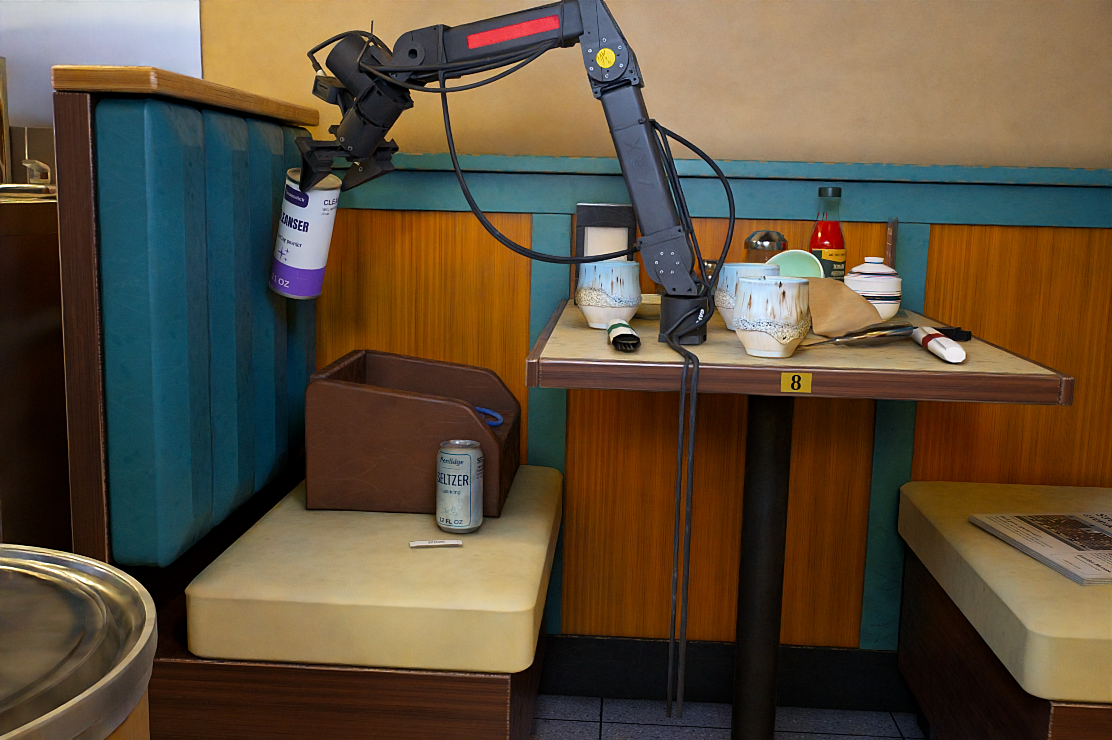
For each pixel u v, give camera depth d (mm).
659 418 2040
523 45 1431
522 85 1974
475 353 2042
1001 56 1917
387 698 1379
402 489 1659
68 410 1347
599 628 2109
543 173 1976
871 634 2070
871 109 1943
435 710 1378
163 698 1398
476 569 1440
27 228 1438
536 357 1310
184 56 1999
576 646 2108
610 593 2097
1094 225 1931
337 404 1645
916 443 2018
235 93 1535
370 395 1640
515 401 1938
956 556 1633
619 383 1296
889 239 1862
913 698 2083
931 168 1914
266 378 1715
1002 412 2000
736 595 2083
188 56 1998
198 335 1417
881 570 2050
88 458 1355
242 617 1379
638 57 1954
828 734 2000
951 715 1714
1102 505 1803
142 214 1310
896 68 1930
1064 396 1266
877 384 1277
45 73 2019
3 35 2013
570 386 1300
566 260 1456
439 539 1547
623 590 2095
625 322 1496
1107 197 1923
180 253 1357
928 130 1943
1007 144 1938
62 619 749
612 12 1945
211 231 1487
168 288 1342
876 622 2066
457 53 1449
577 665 2114
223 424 1543
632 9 1942
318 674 1380
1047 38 1908
